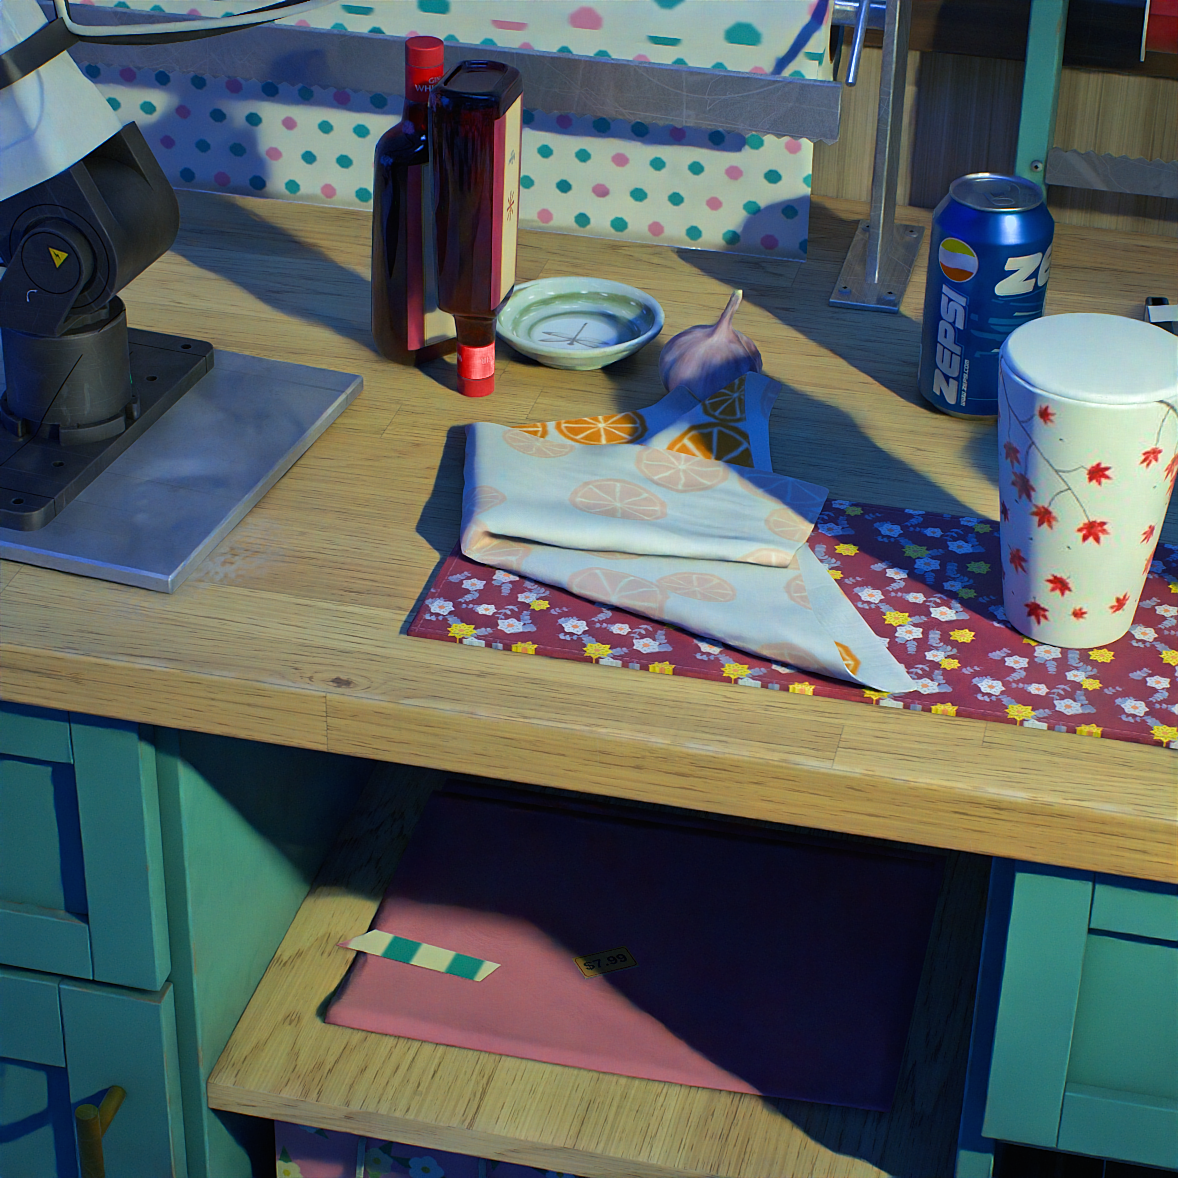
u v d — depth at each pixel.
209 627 1.280
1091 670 1.258
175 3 1.605
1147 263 1.648
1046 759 1.202
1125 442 1.201
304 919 1.548
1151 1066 1.263
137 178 1.348
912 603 1.305
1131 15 1.618
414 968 1.512
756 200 1.585
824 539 1.354
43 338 1.357
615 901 1.566
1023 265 1.418
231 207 1.691
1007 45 1.645
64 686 1.271
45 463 1.367
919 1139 1.404
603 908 1.561
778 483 1.392
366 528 1.361
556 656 1.263
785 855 1.607
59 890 1.366
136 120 1.652
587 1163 1.397
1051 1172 1.703
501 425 1.434
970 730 1.220
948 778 1.188
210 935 1.405
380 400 1.477
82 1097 1.424
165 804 1.338
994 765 1.197
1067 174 1.602
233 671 1.249
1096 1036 1.262
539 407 1.474
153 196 1.351
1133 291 1.614
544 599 1.301
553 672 1.253
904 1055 1.460
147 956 1.364
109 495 1.362
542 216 1.623
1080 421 1.197
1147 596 1.315
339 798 1.608
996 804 1.183
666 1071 1.440
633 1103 1.424
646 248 1.651
